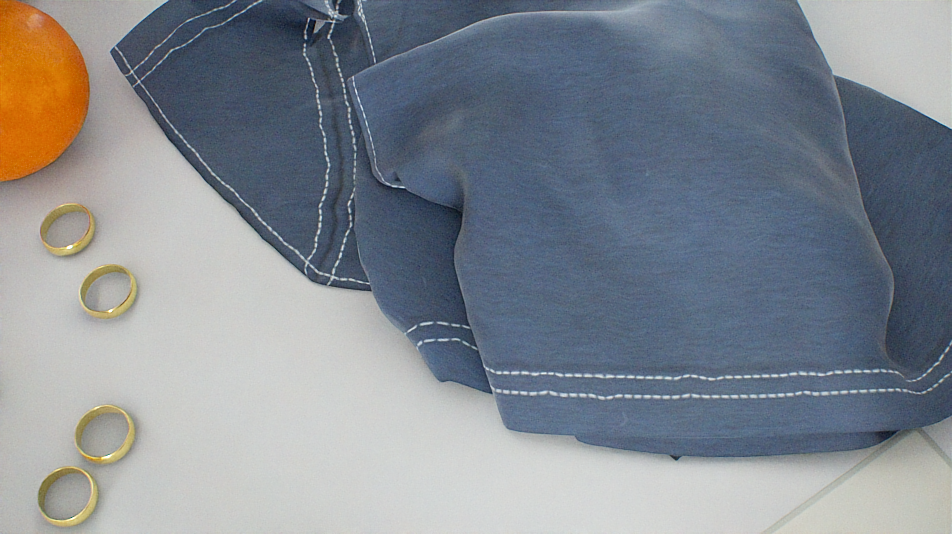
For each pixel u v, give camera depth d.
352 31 0.563
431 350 0.474
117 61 0.561
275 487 0.470
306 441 0.478
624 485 0.455
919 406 0.438
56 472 0.481
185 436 0.486
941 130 0.502
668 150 0.469
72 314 0.517
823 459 0.450
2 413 0.501
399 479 0.467
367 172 0.510
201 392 0.493
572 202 0.480
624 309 0.468
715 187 0.461
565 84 0.492
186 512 0.471
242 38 0.561
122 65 0.560
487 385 0.475
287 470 0.473
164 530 0.469
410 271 0.486
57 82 0.520
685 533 0.444
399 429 0.476
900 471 0.443
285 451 0.477
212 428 0.485
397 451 0.472
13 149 0.517
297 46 0.562
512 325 0.465
